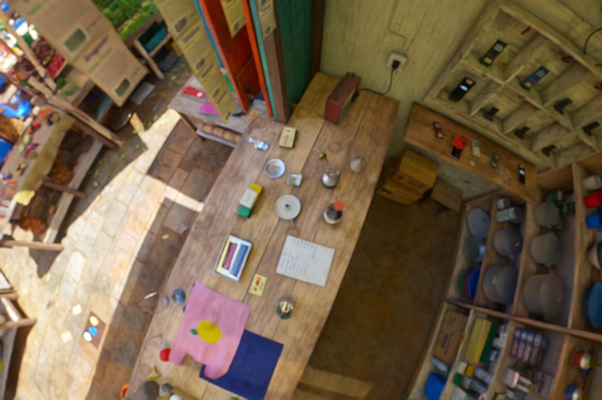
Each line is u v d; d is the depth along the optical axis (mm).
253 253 888
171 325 791
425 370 1388
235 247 881
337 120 1024
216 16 571
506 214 1285
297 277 857
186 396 687
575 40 422
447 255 1757
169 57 2232
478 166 1021
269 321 814
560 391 488
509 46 595
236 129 1398
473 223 1718
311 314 824
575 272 641
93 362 1396
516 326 873
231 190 963
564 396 473
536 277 891
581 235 677
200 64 331
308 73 1188
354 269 1726
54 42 122
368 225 1828
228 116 494
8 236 1249
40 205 1525
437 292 1669
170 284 841
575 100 587
